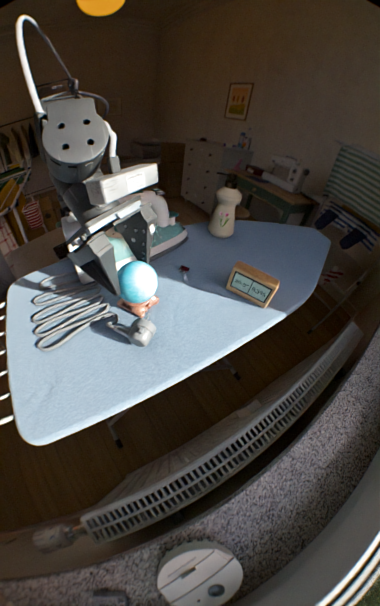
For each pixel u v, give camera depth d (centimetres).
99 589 9.2
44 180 270.2
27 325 29.0
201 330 32.8
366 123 72.1
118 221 21.2
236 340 32.3
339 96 72.6
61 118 9.5
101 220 19.9
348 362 56.8
